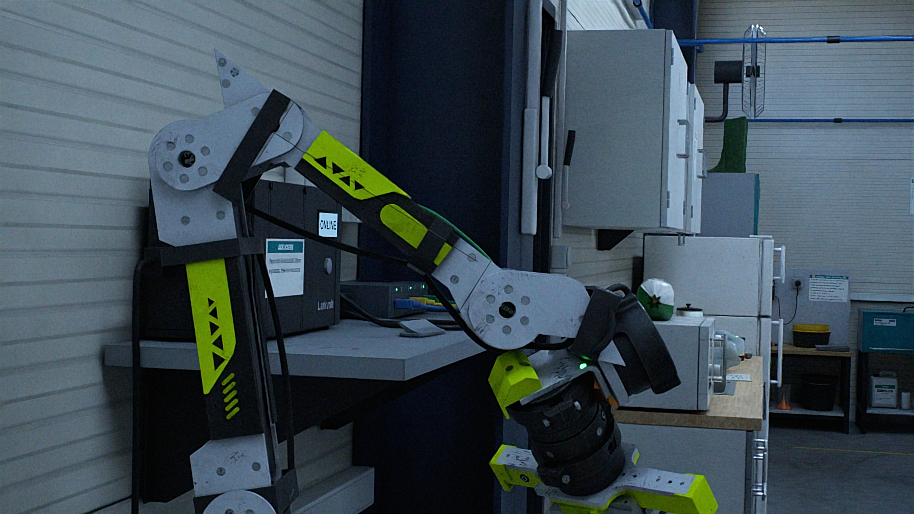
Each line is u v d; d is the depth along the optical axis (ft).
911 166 33.846
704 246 19.858
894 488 24.853
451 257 2.928
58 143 3.768
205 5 4.718
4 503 3.550
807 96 34.461
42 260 3.701
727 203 22.369
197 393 4.306
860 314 32.805
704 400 12.588
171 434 4.329
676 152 13.765
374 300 5.532
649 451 12.720
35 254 3.666
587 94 12.839
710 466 12.581
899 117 33.909
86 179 3.932
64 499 3.859
